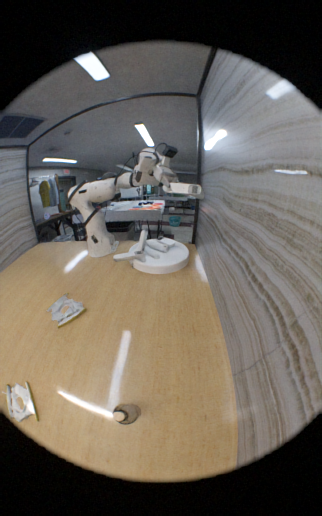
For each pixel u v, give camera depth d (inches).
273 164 4.38
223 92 4.88
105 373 7.87
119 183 28.15
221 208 14.02
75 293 16.08
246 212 8.67
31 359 6.28
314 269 2.80
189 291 17.35
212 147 13.97
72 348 9.24
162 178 15.63
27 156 17.11
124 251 27.67
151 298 16.23
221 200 13.81
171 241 24.94
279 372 3.11
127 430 3.62
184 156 134.03
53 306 13.00
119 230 58.54
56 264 22.64
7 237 19.79
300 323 3.10
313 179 2.02
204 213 22.05
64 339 9.85
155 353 10.07
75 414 3.64
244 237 9.26
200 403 5.78
